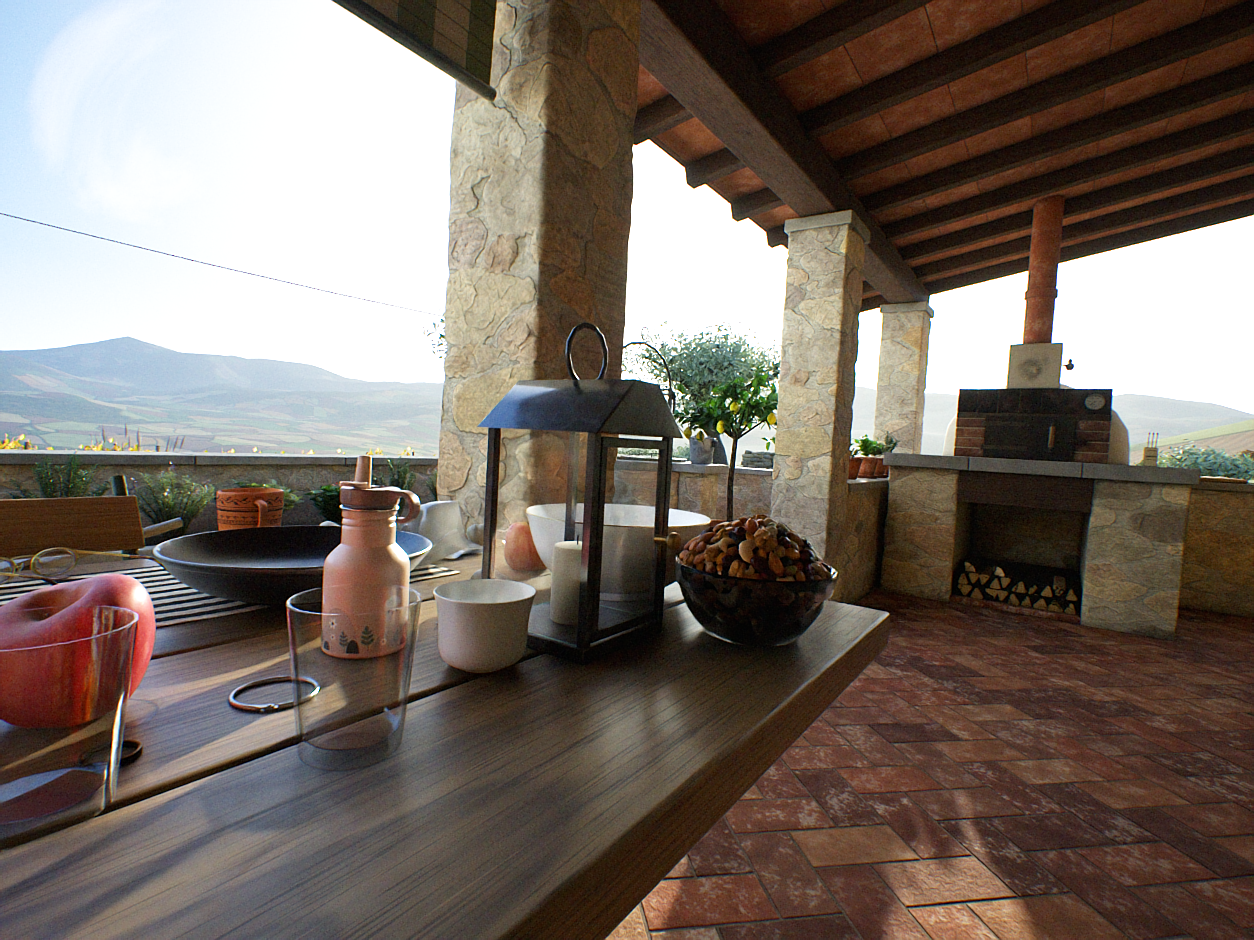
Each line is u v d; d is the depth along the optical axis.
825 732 2.158
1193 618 4.156
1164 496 3.592
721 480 6.504
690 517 0.879
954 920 1.311
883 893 1.380
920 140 3.186
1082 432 3.994
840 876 1.428
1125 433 4.211
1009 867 1.492
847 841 1.557
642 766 0.378
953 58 2.604
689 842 0.366
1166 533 3.589
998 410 4.255
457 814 0.321
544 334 1.504
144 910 0.247
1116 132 3.216
